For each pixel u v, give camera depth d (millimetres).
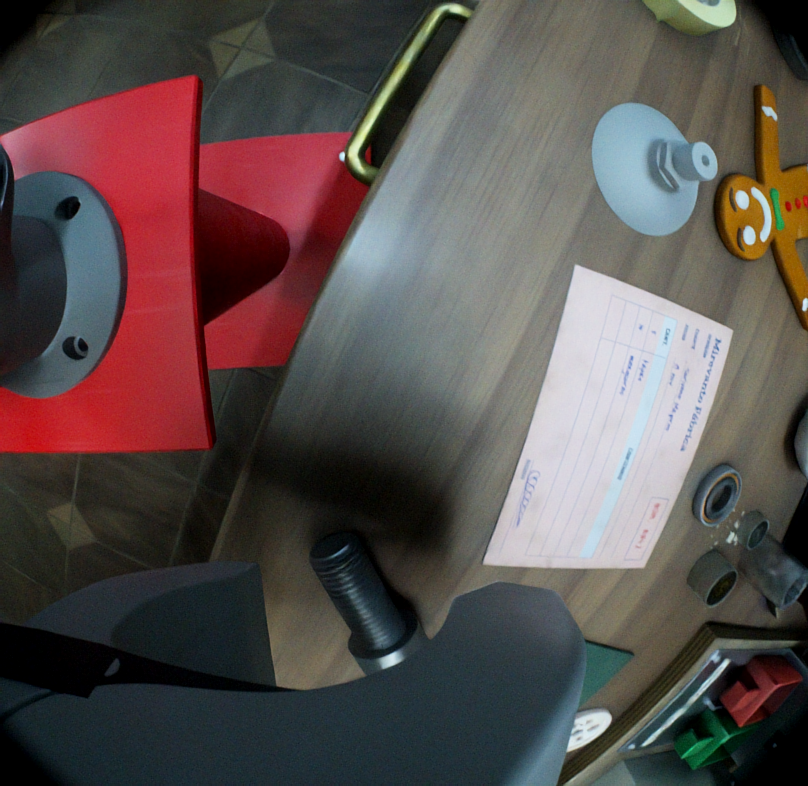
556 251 157
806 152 157
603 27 133
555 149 147
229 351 903
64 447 199
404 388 164
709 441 192
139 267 183
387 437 168
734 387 186
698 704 245
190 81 162
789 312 180
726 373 183
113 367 193
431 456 172
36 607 1025
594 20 132
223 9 698
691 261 165
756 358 184
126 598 72
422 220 149
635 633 224
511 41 133
